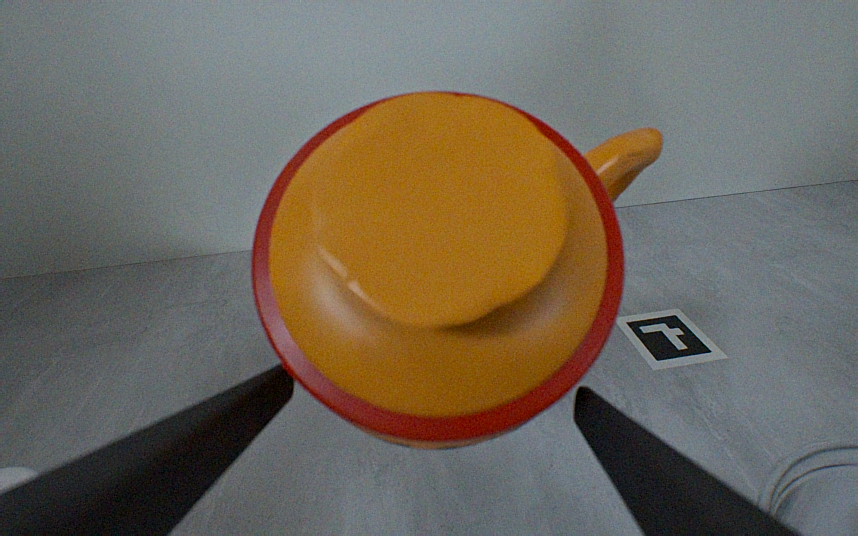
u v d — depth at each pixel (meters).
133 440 0.065
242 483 0.265
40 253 0.491
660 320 0.367
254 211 0.496
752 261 0.433
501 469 0.262
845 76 0.498
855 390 0.294
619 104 0.482
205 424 0.075
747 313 0.368
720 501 0.061
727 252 0.451
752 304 0.377
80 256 0.499
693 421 0.282
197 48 0.401
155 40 0.393
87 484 0.053
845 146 0.550
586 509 0.239
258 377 0.100
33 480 0.054
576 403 0.112
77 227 0.480
